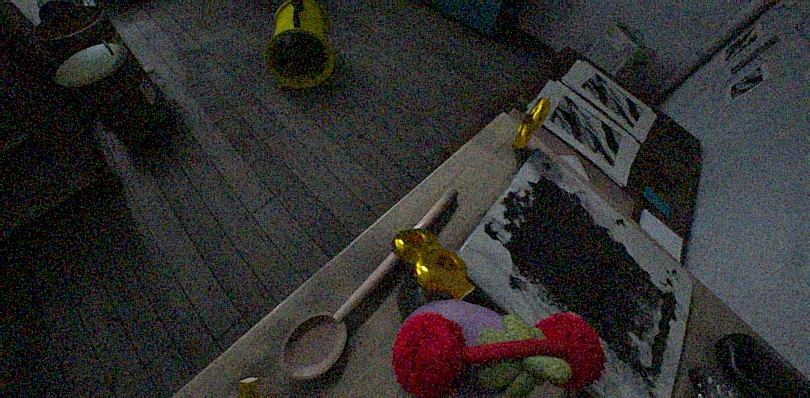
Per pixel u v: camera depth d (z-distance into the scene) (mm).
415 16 2180
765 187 526
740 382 240
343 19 2025
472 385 127
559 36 2043
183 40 1730
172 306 951
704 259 565
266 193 1231
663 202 683
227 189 1216
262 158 1316
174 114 1393
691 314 275
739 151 687
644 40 1466
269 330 226
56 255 960
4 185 898
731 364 225
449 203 296
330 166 1337
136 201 1128
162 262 1022
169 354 871
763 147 606
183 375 847
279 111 1473
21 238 965
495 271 255
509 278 253
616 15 1659
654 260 283
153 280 983
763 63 842
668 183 729
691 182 752
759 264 430
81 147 941
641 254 284
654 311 251
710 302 286
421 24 2119
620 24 1676
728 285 464
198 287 1000
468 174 330
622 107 882
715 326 271
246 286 1032
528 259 264
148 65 1509
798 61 671
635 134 815
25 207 916
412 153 1432
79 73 861
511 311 238
